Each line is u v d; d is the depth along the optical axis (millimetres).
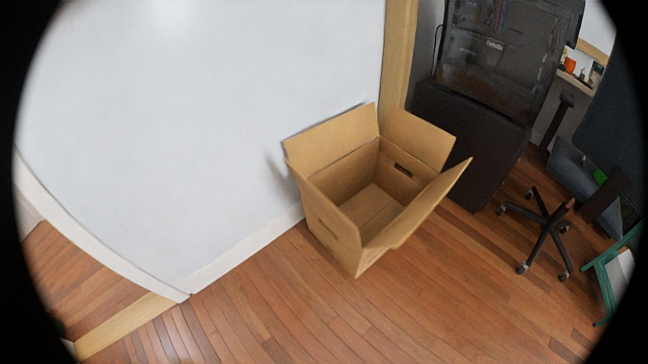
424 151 711
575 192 394
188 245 543
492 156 675
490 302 565
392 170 887
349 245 570
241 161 553
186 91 353
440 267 712
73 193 221
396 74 726
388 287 680
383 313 610
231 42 364
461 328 521
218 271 685
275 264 761
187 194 471
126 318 480
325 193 809
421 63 976
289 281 711
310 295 672
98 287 537
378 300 647
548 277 554
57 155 171
